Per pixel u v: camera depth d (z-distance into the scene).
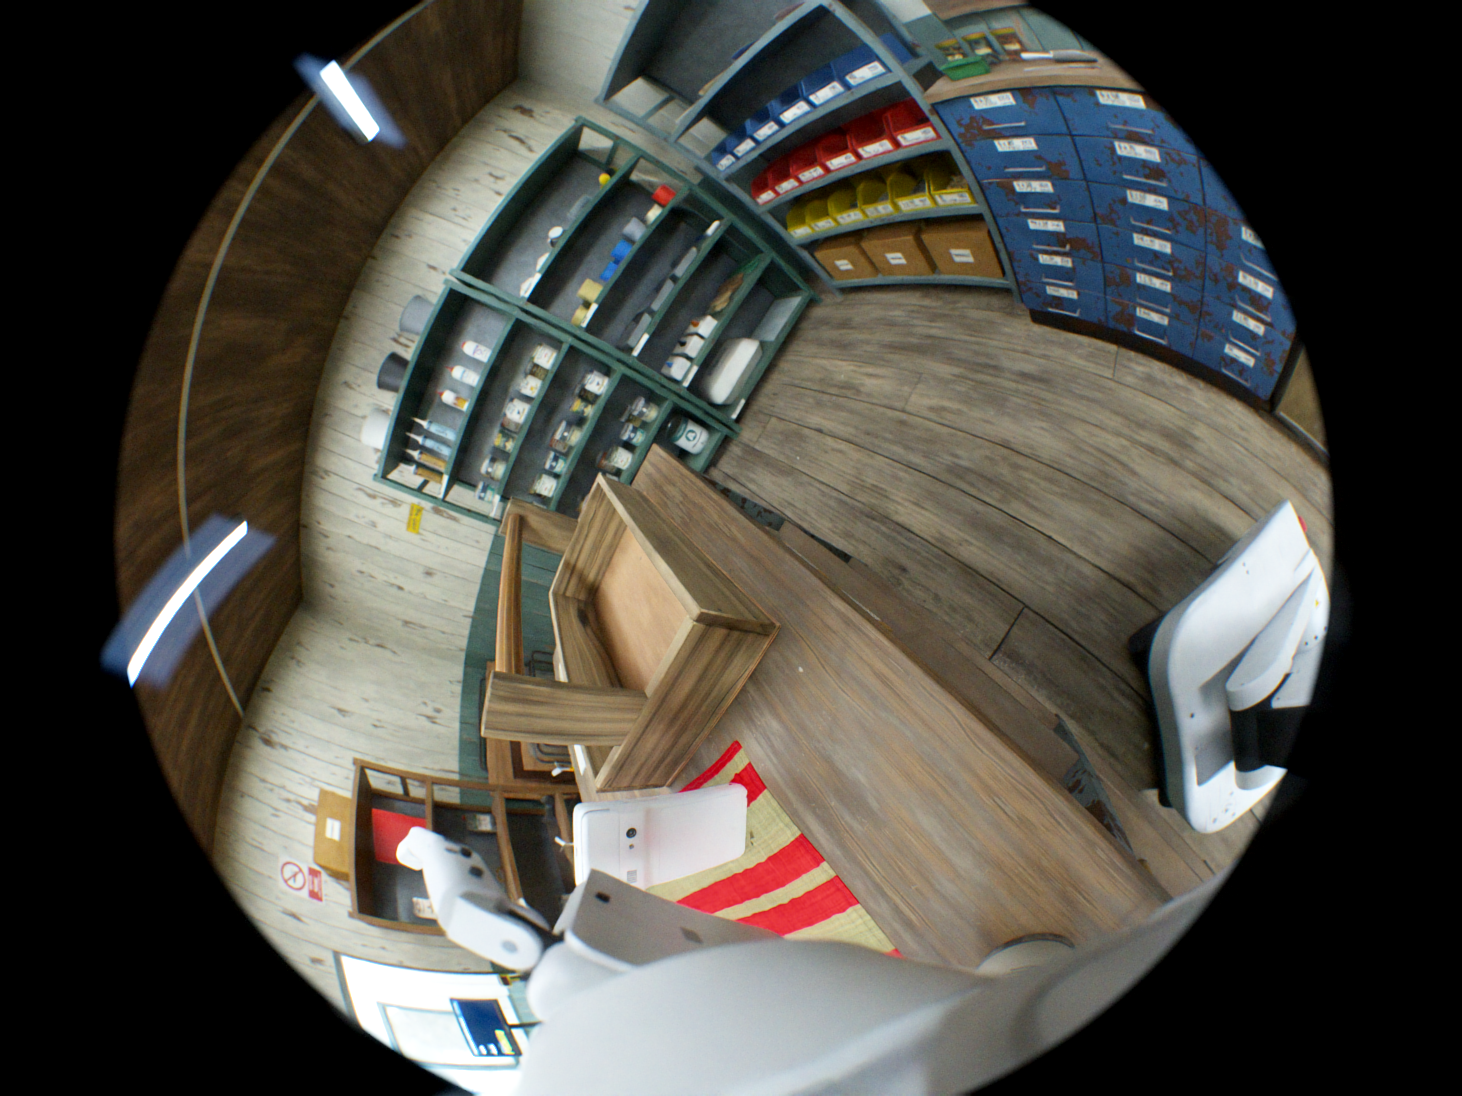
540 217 1.251
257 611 0.678
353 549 1.484
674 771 0.336
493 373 1.470
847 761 0.218
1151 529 0.456
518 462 1.915
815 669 0.271
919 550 1.080
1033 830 0.098
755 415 2.066
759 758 0.277
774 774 0.259
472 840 1.065
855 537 1.299
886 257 1.230
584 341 1.750
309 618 1.252
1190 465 0.338
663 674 0.262
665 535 0.410
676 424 2.069
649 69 0.588
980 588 0.877
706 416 1.970
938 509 1.063
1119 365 0.551
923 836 0.150
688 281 1.855
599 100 0.656
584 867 0.150
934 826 0.149
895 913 0.127
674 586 0.286
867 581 0.671
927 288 1.290
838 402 1.573
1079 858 0.062
